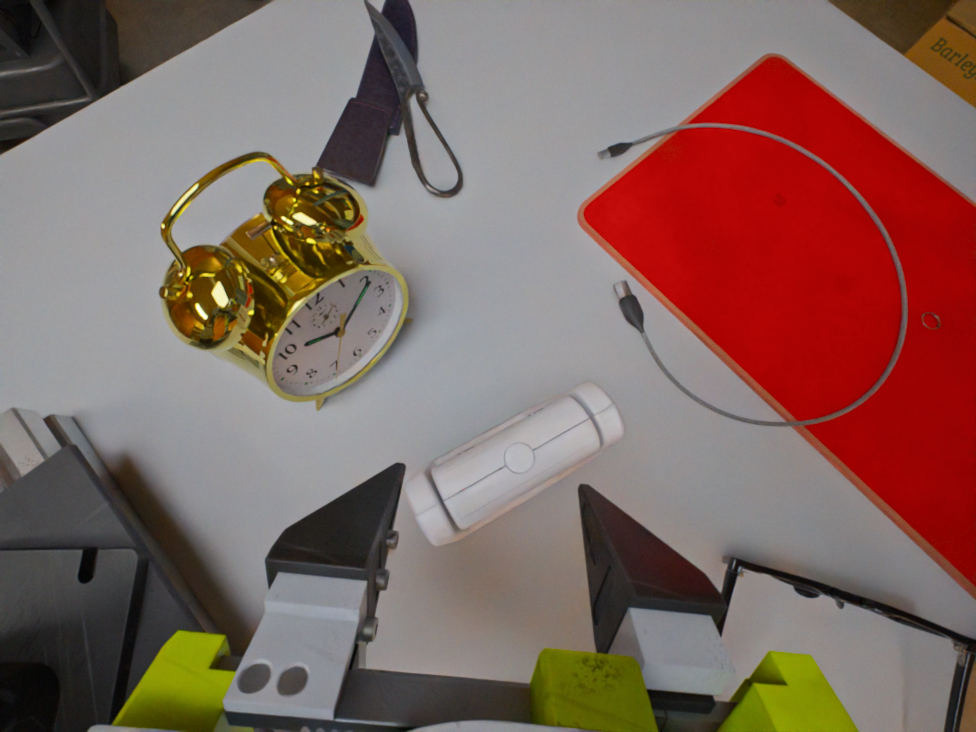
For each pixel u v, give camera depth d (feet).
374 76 1.194
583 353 1.043
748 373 1.032
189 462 0.944
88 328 1.011
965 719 0.849
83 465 0.792
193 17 4.400
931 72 1.819
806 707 0.325
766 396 1.019
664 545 0.452
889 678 0.889
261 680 0.305
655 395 1.023
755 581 0.926
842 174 1.190
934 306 1.097
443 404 0.998
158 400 0.975
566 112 1.224
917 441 1.005
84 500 0.775
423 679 0.331
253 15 1.270
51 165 1.117
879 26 2.259
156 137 1.151
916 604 0.927
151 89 1.190
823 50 1.322
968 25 1.661
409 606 0.888
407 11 1.260
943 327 1.083
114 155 1.132
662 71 1.276
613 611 0.407
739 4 1.357
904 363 1.054
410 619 0.882
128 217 1.088
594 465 0.976
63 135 1.142
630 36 1.306
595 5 1.333
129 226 1.082
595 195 1.142
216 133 1.162
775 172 1.183
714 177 1.171
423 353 1.027
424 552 0.916
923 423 1.017
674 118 1.234
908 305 1.095
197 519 0.915
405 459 0.963
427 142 1.180
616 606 0.402
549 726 0.274
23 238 1.063
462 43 1.274
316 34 1.261
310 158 1.153
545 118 1.216
